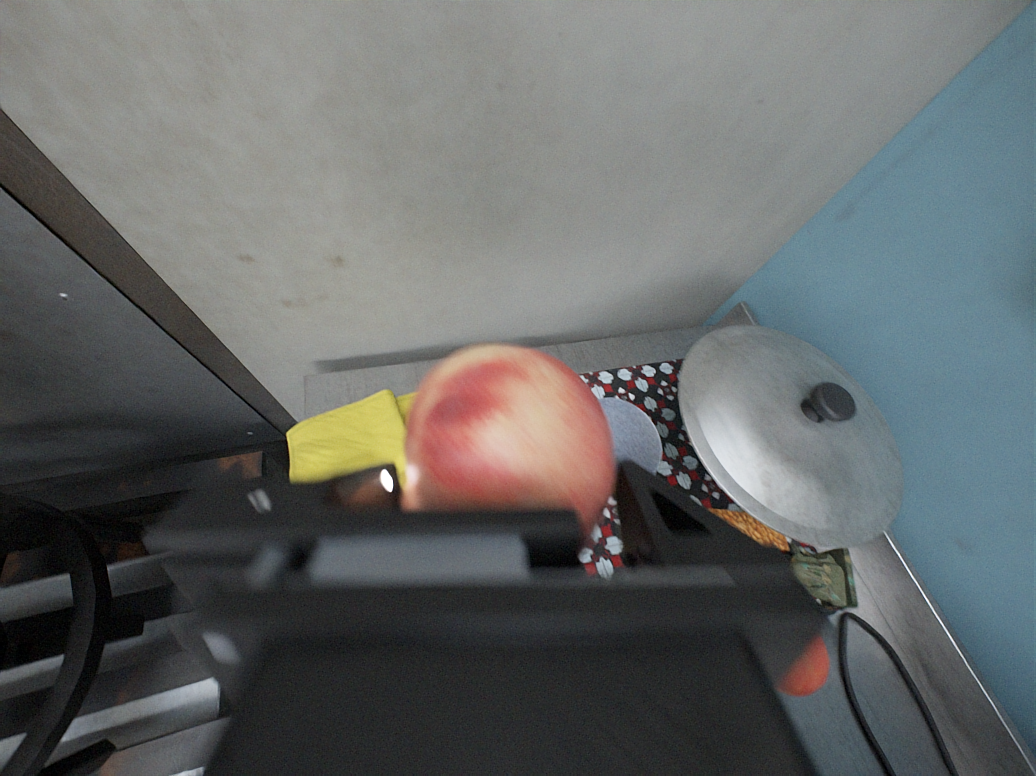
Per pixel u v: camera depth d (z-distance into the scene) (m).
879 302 0.434
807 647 0.061
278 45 0.220
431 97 0.262
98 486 0.522
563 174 0.342
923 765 0.393
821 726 0.394
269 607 0.059
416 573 0.067
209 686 0.507
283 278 0.370
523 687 0.053
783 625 0.058
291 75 0.233
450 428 0.107
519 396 0.110
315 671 0.055
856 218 0.443
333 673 0.055
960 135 0.355
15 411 0.442
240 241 0.324
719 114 0.327
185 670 0.452
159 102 0.230
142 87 0.222
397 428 0.441
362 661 0.056
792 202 0.452
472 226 0.369
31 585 0.523
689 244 0.476
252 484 0.084
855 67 0.318
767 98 0.324
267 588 0.062
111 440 0.549
